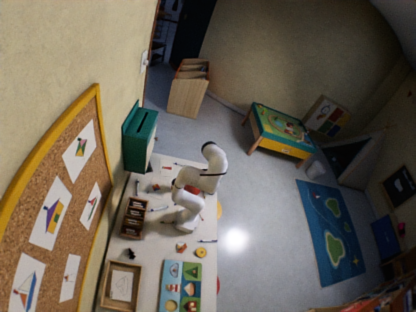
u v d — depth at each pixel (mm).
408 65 1791
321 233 1925
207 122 2661
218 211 1407
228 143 2486
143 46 676
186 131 2380
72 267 385
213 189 689
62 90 265
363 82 2190
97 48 334
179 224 937
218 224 1649
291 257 1608
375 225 2241
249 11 2008
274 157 2625
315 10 1595
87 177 461
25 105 179
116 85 540
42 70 191
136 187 1078
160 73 3335
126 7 372
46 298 229
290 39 2019
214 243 996
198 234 1005
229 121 2870
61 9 163
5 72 118
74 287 389
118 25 382
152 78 3103
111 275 705
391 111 2485
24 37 124
